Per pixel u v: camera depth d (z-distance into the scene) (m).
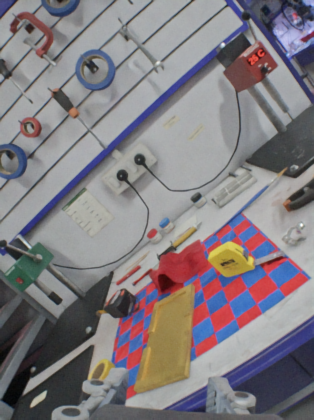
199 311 0.405
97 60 0.717
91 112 0.758
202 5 0.678
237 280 0.399
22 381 0.834
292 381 0.348
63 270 0.929
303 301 0.284
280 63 0.745
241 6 0.695
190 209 0.841
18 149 0.733
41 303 0.970
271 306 0.311
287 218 0.431
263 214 0.497
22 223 0.853
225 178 0.831
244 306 0.344
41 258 0.766
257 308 0.325
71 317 0.799
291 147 0.609
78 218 0.872
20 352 0.758
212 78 0.756
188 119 0.789
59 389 0.507
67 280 0.861
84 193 0.848
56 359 0.631
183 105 0.777
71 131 0.772
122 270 0.852
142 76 0.733
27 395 0.585
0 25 0.675
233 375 0.281
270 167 0.611
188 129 0.798
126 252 0.913
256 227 0.477
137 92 0.745
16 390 0.804
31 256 0.746
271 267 0.366
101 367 0.451
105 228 0.886
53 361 0.633
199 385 0.292
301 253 0.345
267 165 0.632
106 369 0.419
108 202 0.859
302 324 0.263
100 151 0.792
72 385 0.486
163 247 0.746
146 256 0.791
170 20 0.700
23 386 0.792
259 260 0.389
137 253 0.880
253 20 0.706
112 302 0.583
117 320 0.587
